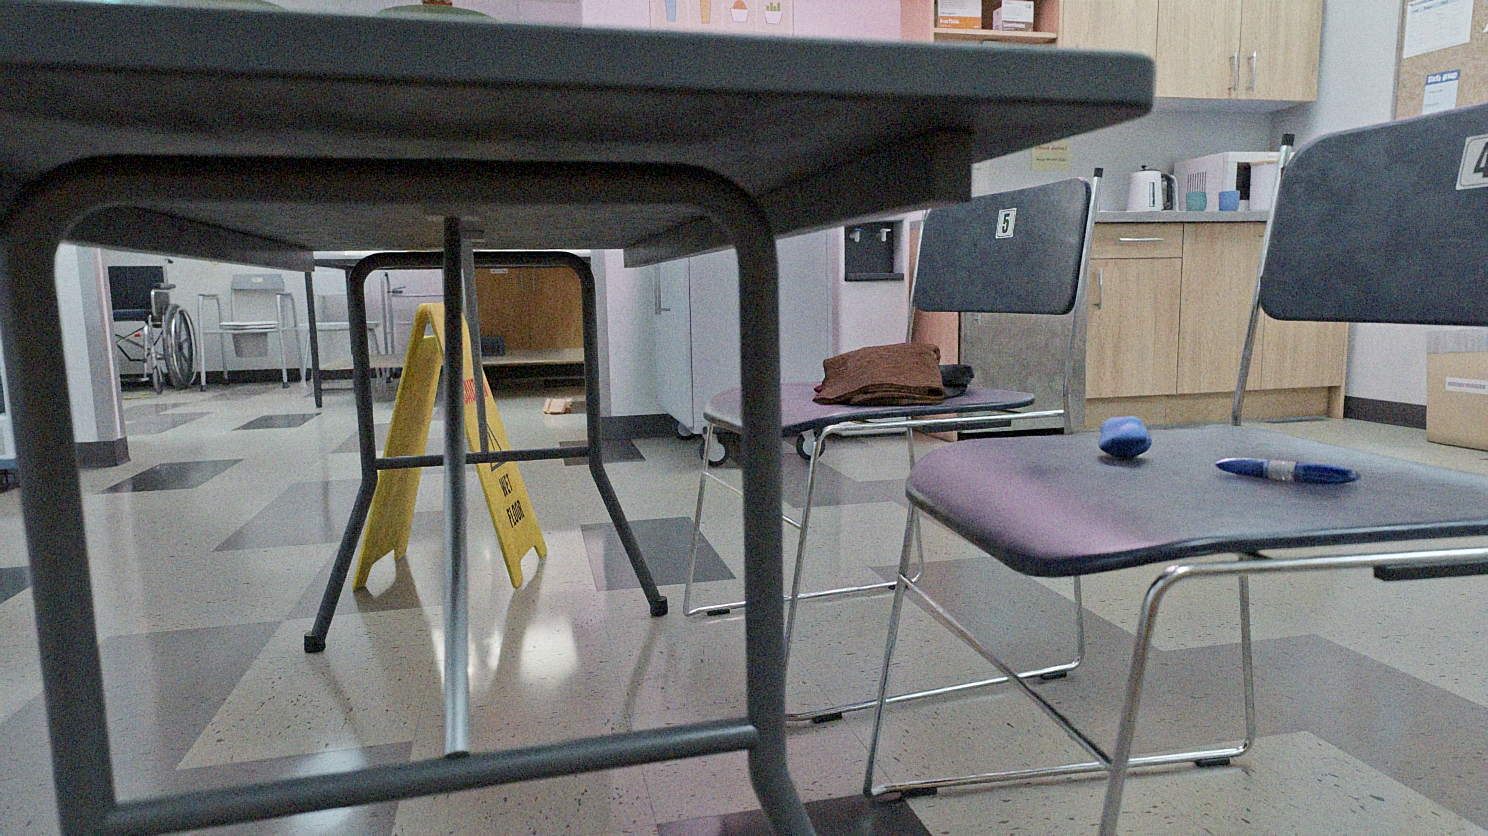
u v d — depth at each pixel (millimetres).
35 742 1380
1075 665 1540
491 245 1670
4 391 3201
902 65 443
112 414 3672
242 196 516
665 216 1100
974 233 1776
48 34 359
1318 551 2209
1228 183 4159
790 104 449
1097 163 4470
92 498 3083
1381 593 1909
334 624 1846
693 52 419
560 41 404
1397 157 1015
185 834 1133
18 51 357
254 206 895
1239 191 4054
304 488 3173
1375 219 1032
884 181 597
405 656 1674
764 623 619
